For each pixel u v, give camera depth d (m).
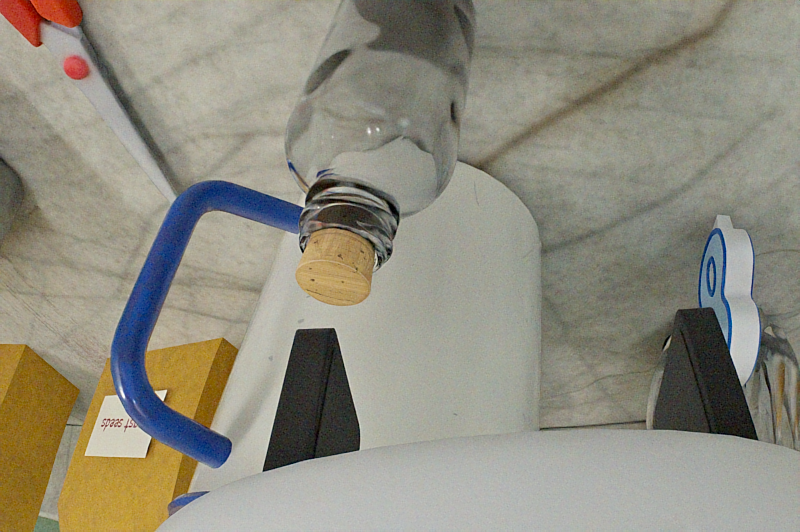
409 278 0.203
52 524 0.551
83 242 0.330
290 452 0.061
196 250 0.317
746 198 0.225
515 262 0.226
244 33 0.210
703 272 0.242
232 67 0.223
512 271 0.222
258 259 0.314
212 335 0.384
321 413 0.067
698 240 0.249
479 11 0.189
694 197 0.231
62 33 0.207
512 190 0.249
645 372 0.336
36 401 0.469
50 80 0.238
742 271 0.210
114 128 0.245
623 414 0.377
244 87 0.230
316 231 0.136
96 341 0.426
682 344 0.068
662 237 0.252
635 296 0.286
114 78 0.234
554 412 0.388
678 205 0.237
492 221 0.227
